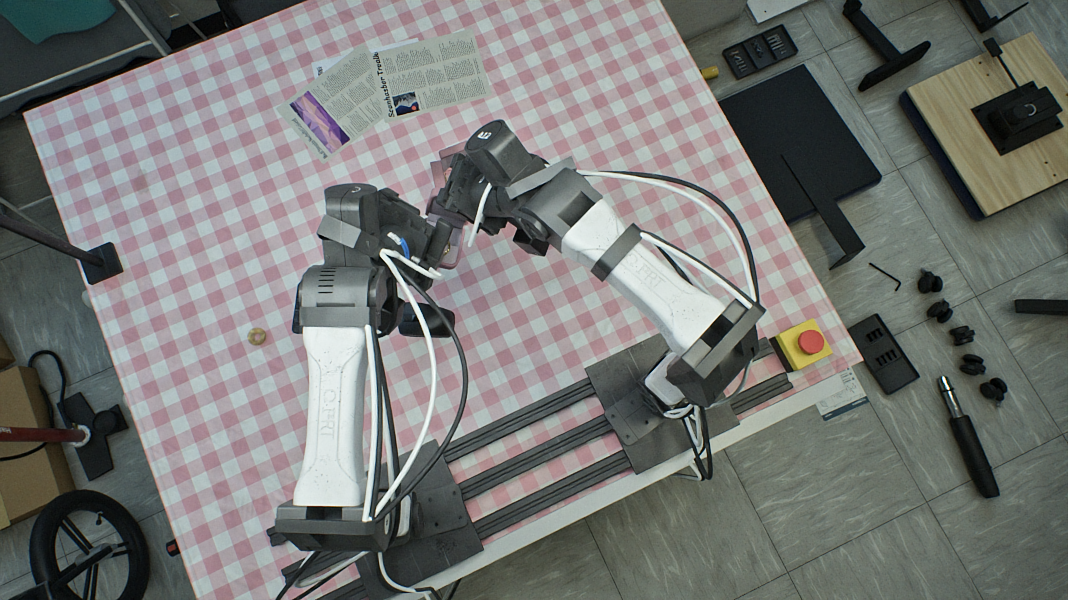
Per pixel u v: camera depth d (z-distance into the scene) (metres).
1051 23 2.260
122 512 1.892
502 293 1.233
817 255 2.105
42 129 1.292
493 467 1.144
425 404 1.194
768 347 1.185
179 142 1.288
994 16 2.225
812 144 2.090
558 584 1.916
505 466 1.144
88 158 1.281
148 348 1.212
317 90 1.309
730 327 0.725
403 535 0.972
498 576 1.920
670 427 1.152
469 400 1.196
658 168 1.281
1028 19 2.263
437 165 1.213
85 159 1.281
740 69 2.225
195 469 1.172
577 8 1.346
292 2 1.965
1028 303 2.012
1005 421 2.008
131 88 1.309
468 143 0.799
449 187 0.883
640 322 1.224
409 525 0.973
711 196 0.812
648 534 1.943
